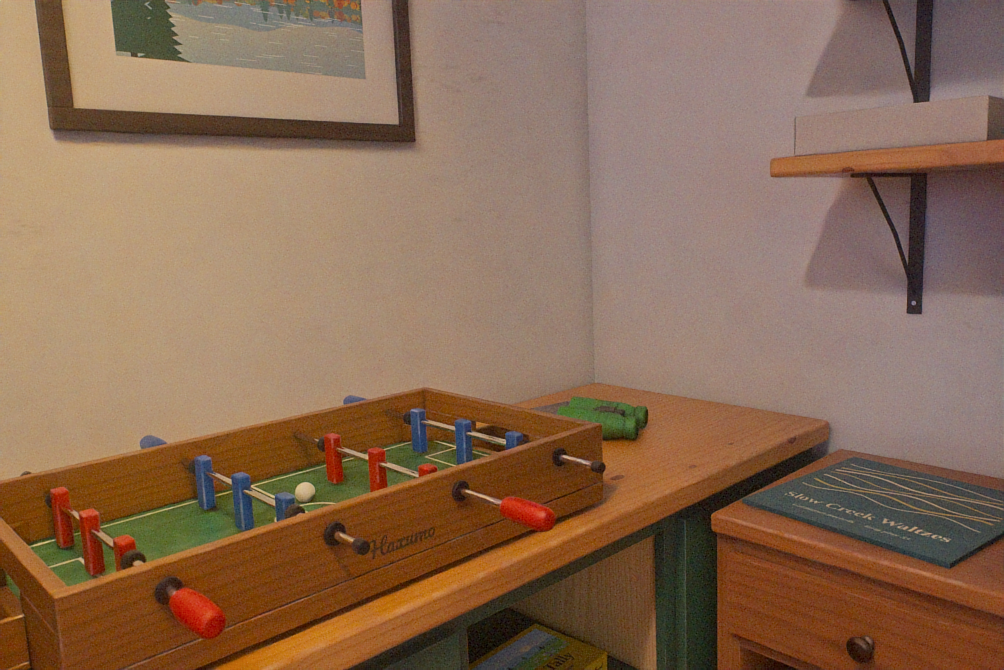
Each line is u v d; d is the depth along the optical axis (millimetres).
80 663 680
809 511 1205
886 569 1047
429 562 933
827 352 1543
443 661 934
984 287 1334
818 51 1482
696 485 1240
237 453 1172
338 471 1155
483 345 1721
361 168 1480
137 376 1238
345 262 1473
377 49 1471
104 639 692
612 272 1897
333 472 1152
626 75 1797
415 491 911
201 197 1283
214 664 773
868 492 1273
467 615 981
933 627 1014
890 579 1045
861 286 1480
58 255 1150
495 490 996
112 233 1197
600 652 1312
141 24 1192
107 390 1210
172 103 1231
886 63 1399
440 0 1572
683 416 1606
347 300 1482
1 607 838
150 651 720
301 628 834
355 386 1509
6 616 825
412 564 916
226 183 1309
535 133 1776
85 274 1176
